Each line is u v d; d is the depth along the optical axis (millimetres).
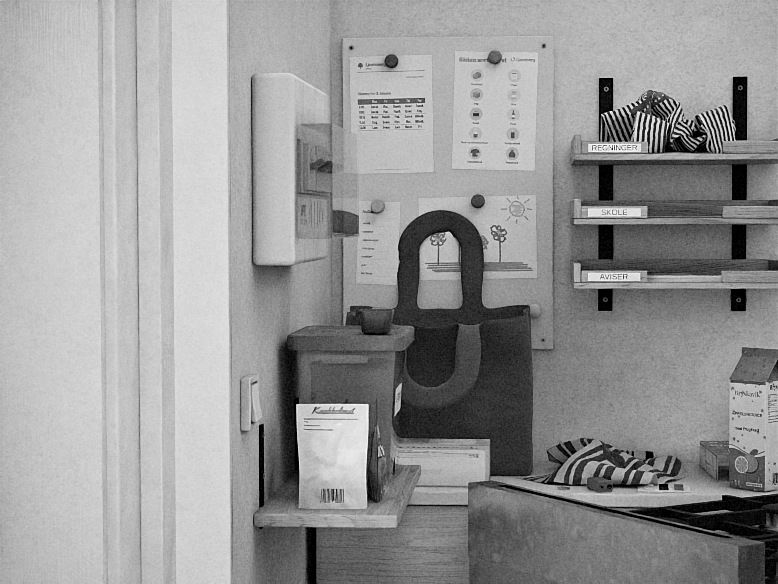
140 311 884
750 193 3034
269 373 2380
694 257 3048
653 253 3054
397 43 3064
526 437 2885
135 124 877
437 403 2763
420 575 2748
